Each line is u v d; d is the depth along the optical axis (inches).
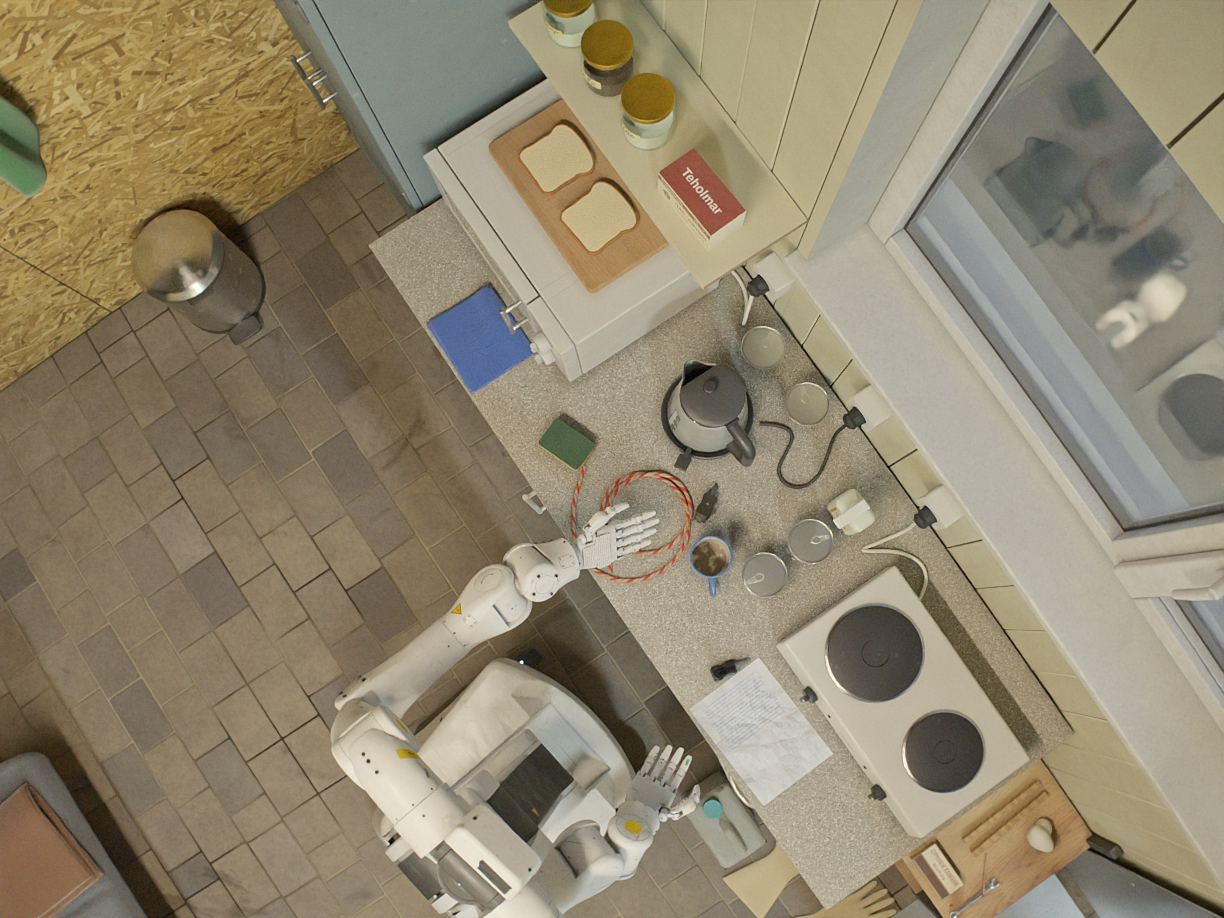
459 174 83.08
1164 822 80.58
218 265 114.32
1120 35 34.42
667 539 90.12
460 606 80.20
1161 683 74.00
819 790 87.48
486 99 84.18
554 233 81.56
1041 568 75.07
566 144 81.93
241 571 124.27
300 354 127.65
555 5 69.49
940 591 89.54
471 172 83.10
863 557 89.91
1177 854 82.27
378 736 66.69
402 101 77.06
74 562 124.46
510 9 74.69
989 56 51.47
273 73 107.42
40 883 101.63
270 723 122.04
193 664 122.86
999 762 84.84
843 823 87.12
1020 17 47.31
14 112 84.62
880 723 85.28
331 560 124.46
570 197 81.92
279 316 128.15
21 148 86.69
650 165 72.86
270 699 122.38
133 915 104.43
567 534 90.18
